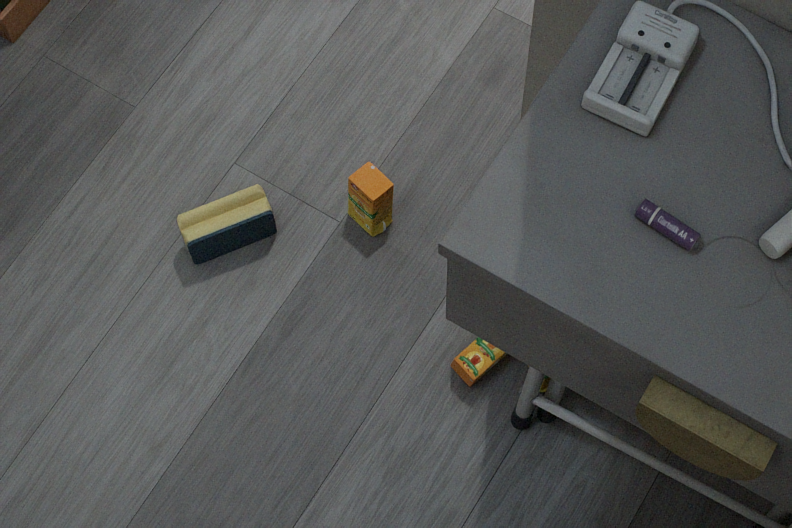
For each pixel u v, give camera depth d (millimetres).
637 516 1682
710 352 869
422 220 1870
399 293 1823
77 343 1799
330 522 1687
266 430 1742
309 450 1729
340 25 2015
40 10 2034
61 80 1983
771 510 1609
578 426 1640
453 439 1732
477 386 1763
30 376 1779
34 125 1950
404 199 1884
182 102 1961
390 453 1726
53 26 2027
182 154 1923
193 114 1952
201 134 1937
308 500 1700
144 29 2020
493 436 1733
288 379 1772
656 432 905
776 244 880
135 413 1755
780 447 870
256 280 1835
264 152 1922
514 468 1714
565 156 934
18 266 1851
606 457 1717
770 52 969
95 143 1934
